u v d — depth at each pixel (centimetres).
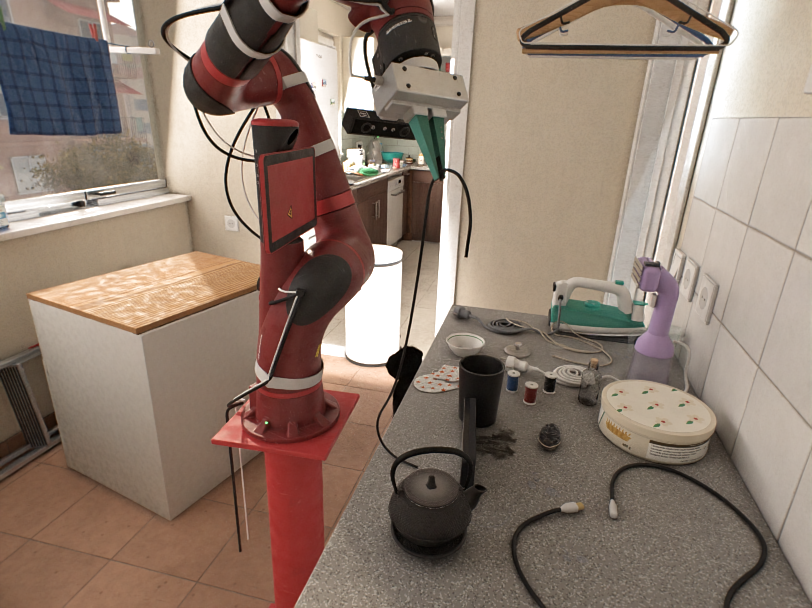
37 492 203.8
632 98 235.4
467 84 249.6
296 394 102.3
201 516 194.0
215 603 160.8
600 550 71.8
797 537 70.2
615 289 139.3
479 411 96.4
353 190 425.4
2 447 219.5
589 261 264.4
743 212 101.2
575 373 119.7
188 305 185.0
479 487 71.5
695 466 90.1
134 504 198.8
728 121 116.6
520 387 113.8
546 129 248.6
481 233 273.7
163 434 180.1
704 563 70.6
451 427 98.2
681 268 135.7
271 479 111.2
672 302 109.0
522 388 113.4
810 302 73.7
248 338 208.4
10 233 208.5
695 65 212.0
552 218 261.8
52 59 169.2
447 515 66.3
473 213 271.2
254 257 314.4
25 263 220.1
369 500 79.1
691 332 122.7
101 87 187.7
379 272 290.5
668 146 222.4
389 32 68.0
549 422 101.1
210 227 315.1
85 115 182.8
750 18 112.1
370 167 527.2
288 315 93.9
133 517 192.7
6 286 213.6
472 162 262.5
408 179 594.0
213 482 207.3
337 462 225.7
